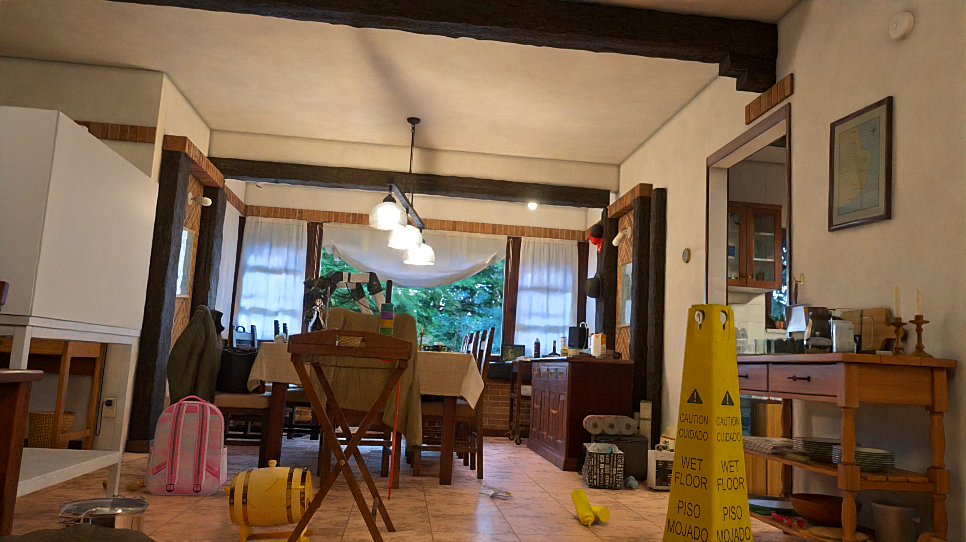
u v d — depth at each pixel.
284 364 4.103
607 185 6.644
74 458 2.934
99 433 4.604
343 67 4.804
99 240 2.815
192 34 4.429
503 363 7.336
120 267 3.038
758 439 3.185
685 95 4.962
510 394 7.117
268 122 6.015
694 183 4.886
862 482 2.387
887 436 2.796
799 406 3.423
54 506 3.080
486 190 6.460
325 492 2.458
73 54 4.831
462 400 5.147
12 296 2.341
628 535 3.126
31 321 2.357
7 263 2.352
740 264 5.857
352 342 2.845
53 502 3.157
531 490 4.167
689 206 4.945
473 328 15.049
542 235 7.691
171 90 5.226
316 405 2.470
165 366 5.123
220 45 4.565
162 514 3.041
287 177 6.272
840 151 3.216
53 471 2.606
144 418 4.875
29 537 1.956
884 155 2.913
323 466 3.895
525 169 6.573
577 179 6.618
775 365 2.881
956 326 2.486
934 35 2.691
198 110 5.812
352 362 3.969
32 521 2.799
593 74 4.698
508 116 5.562
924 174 2.693
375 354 2.469
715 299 4.545
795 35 3.695
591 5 3.779
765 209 5.944
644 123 5.553
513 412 7.410
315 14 3.670
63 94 4.948
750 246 5.887
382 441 4.012
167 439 3.485
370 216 4.997
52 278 2.464
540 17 3.732
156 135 4.987
